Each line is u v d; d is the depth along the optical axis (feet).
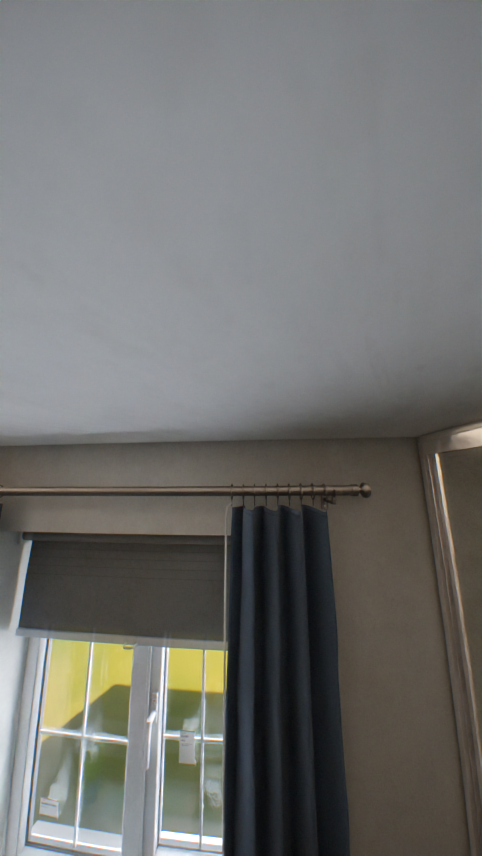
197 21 0.202
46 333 0.656
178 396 1.189
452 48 0.213
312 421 1.741
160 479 2.554
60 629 2.709
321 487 2.063
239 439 2.507
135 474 2.587
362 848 1.812
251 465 2.509
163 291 0.520
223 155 0.297
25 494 2.264
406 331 0.668
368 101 0.250
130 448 2.653
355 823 1.849
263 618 2.101
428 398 1.242
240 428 1.961
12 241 0.395
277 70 0.230
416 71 0.228
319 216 0.371
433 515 2.170
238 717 1.863
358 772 1.917
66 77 0.229
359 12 0.197
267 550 1.985
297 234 0.399
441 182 0.322
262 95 0.247
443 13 0.195
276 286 0.511
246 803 1.555
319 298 0.546
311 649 2.003
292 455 2.497
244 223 0.381
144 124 0.267
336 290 0.522
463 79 0.231
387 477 2.378
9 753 2.627
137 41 0.211
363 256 0.439
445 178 0.317
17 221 0.364
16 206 0.343
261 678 2.017
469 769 1.774
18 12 0.190
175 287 0.510
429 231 0.390
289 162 0.304
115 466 2.624
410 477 2.361
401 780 1.882
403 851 1.786
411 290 0.519
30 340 0.686
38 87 0.234
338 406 1.379
